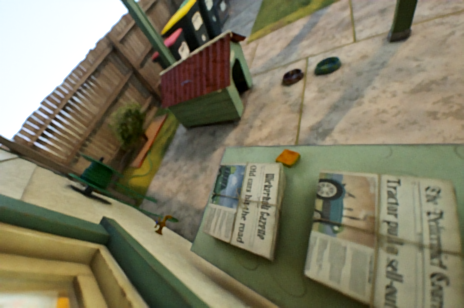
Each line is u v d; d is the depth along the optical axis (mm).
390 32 1025
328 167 429
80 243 340
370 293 244
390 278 237
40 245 287
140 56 3134
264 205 413
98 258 340
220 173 562
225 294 412
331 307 301
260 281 401
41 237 288
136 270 291
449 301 188
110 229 422
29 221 291
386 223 271
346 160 408
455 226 215
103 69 2651
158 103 3504
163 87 1945
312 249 323
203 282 438
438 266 210
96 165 1062
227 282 544
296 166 487
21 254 268
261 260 423
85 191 1066
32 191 518
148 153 2610
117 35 2775
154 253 482
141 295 256
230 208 471
